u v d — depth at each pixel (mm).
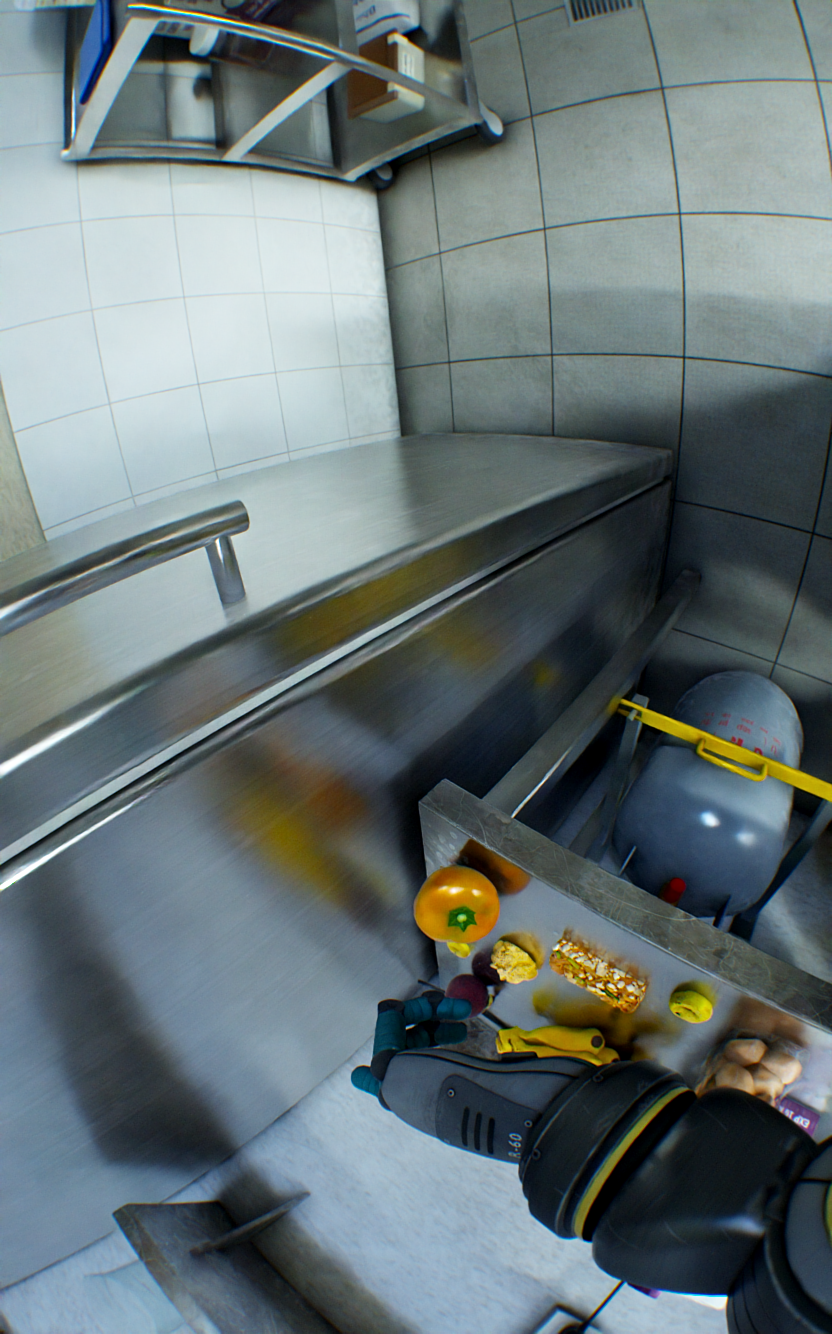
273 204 735
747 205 435
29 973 193
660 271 621
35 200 412
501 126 583
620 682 578
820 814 537
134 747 221
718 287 567
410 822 459
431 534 357
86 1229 252
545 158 601
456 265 888
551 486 482
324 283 923
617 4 269
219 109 499
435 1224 377
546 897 337
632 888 311
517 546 437
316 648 295
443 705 430
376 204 901
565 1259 301
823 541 659
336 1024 511
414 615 375
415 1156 476
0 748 172
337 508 466
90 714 199
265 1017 388
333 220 851
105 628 272
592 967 318
